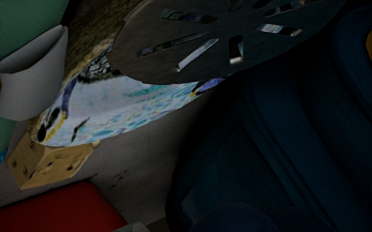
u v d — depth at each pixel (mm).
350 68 476
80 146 459
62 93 391
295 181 487
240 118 516
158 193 693
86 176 564
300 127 502
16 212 522
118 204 657
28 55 266
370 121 461
